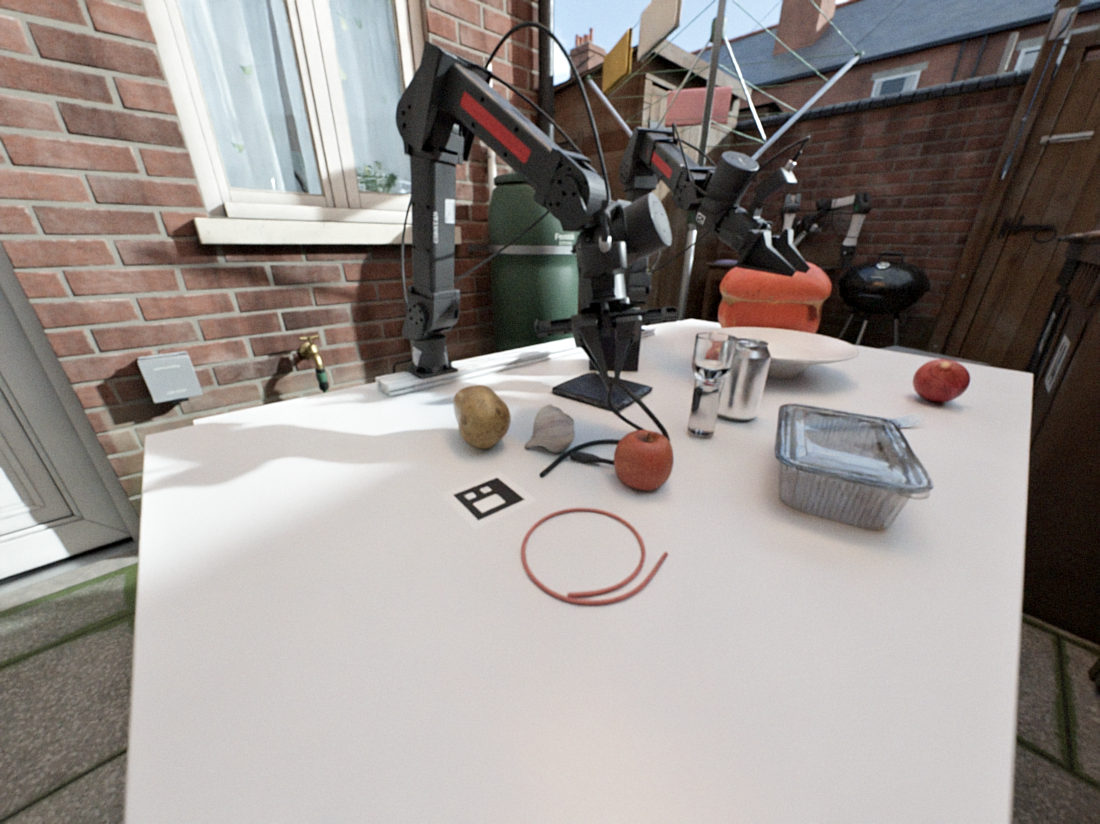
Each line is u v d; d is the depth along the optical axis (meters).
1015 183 2.355
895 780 0.203
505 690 0.241
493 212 1.561
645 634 0.276
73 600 1.181
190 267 1.201
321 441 0.530
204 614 0.287
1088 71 2.088
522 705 0.233
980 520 0.394
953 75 9.679
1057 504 1.055
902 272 2.441
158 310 1.179
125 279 1.117
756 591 0.311
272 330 1.383
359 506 0.403
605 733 0.220
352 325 1.556
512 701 0.235
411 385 0.700
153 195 1.107
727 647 0.268
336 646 0.265
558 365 0.860
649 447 0.410
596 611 0.293
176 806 0.190
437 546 0.352
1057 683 0.991
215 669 0.250
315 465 0.474
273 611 0.290
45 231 1.002
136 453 1.239
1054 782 0.808
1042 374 1.265
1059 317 1.381
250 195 1.276
